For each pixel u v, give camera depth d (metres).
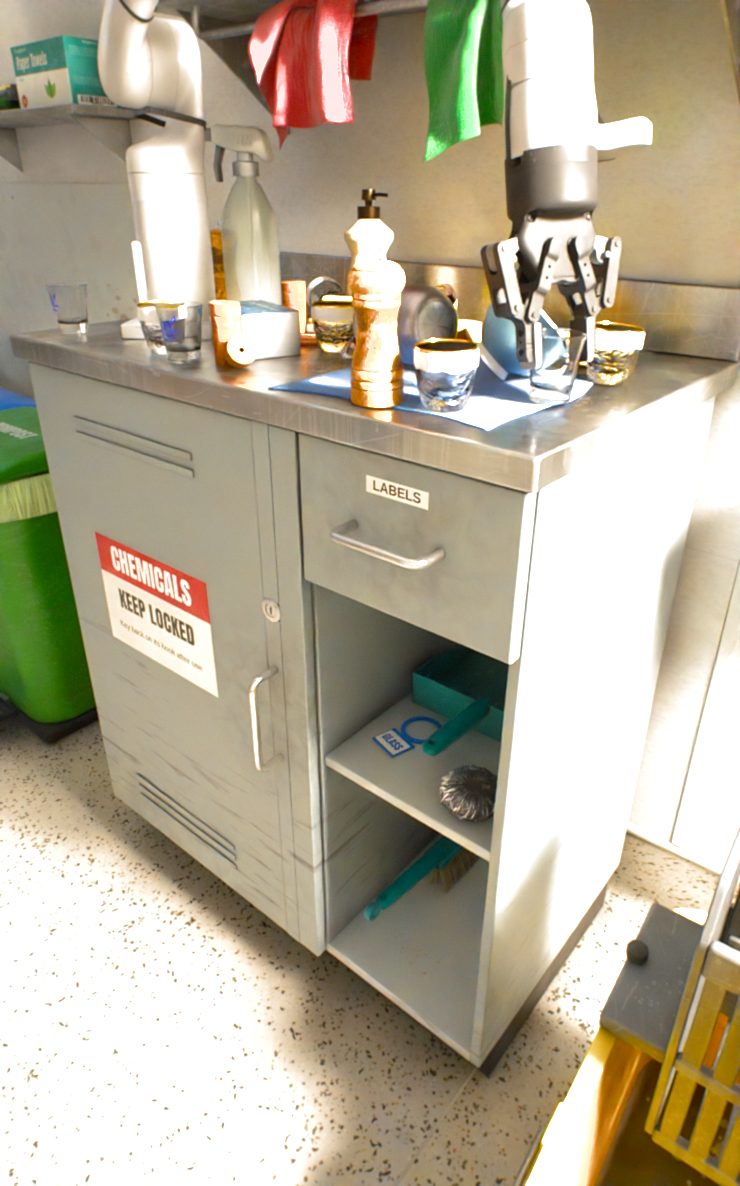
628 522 0.777
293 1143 0.953
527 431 0.613
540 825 0.846
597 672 0.843
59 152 1.569
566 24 0.569
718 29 0.791
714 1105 0.631
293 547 0.787
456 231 1.061
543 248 0.628
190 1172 0.923
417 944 1.075
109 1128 0.965
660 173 0.873
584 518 0.682
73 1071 1.027
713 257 0.868
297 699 0.879
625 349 0.735
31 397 2.003
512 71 0.593
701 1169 0.667
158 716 1.125
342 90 0.846
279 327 0.854
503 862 0.785
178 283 0.950
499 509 0.605
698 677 1.064
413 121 1.044
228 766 1.041
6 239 1.810
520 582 0.621
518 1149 0.950
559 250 0.626
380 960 1.052
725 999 0.775
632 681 0.967
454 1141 0.957
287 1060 1.043
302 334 0.981
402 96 1.042
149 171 0.893
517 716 0.697
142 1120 0.974
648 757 1.164
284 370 0.808
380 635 0.943
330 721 0.913
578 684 0.805
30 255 1.767
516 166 0.616
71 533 1.098
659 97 0.846
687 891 1.201
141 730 1.180
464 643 0.680
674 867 1.200
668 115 0.847
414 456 0.626
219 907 1.262
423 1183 0.916
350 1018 1.097
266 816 1.022
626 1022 0.709
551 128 0.587
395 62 1.031
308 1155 0.941
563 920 1.051
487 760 0.921
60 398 0.984
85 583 1.125
